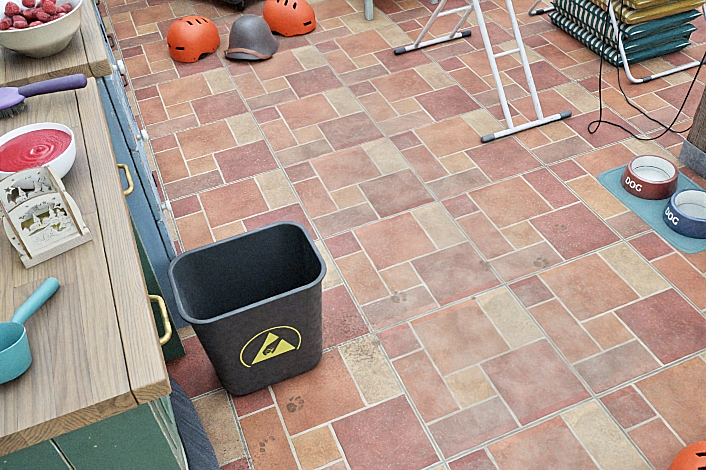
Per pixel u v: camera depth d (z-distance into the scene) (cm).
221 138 277.6
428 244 223.2
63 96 132.3
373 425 175.2
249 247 179.0
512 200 236.5
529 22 333.8
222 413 181.0
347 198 243.6
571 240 219.9
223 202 246.8
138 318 88.2
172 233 236.2
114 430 84.5
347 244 225.9
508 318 198.0
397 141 267.4
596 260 212.6
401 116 280.3
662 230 220.1
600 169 245.7
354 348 193.6
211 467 159.8
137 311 89.2
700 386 176.9
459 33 325.4
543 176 245.0
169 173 262.3
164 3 381.8
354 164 258.2
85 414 79.5
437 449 169.2
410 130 272.5
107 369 82.5
